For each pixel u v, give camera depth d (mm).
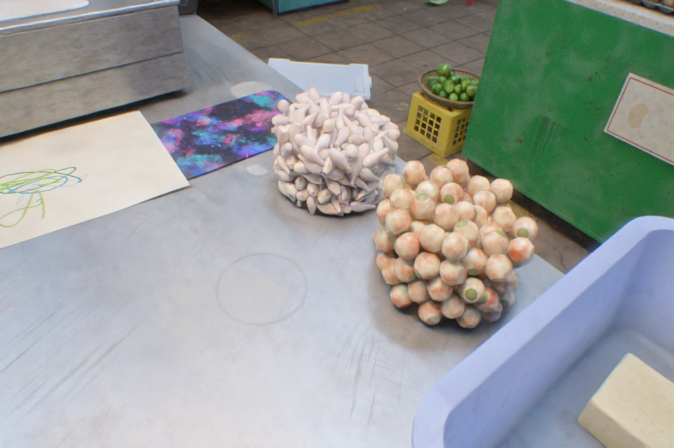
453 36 3598
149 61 726
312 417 402
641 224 395
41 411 391
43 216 560
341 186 577
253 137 708
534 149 1931
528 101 1880
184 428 388
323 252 546
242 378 424
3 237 532
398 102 2768
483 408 303
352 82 2751
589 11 1593
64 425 384
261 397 412
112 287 490
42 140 674
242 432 389
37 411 391
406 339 465
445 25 3763
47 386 407
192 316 470
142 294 486
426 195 448
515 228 472
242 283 505
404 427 400
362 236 569
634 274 414
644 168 1626
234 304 484
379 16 3825
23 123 658
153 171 631
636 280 419
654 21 1458
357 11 3878
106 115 735
